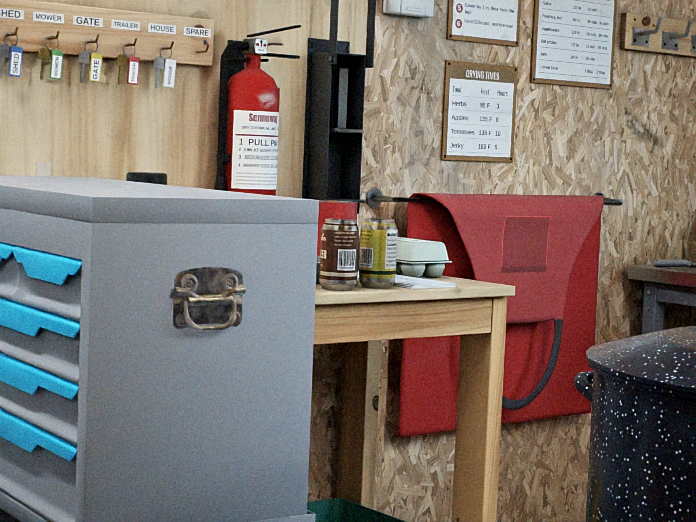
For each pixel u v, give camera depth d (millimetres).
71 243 1384
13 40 2471
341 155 2955
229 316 1436
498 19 3213
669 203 3653
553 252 3244
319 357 2990
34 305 1467
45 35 2507
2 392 1567
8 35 2455
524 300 3199
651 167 3596
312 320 1496
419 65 3089
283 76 2852
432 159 3136
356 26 2956
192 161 2738
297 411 1496
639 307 3617
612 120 3490
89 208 1347
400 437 3152
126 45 2599
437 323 2544
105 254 1354
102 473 1373
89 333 1352
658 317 3512
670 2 3584
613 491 1054
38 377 1458
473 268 3089
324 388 3006
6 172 2503
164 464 1411
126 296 1371
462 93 3165
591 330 3425
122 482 1387
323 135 2859
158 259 1387
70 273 1386
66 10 2528
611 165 3503
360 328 2434
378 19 3007
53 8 2512
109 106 2616
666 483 999
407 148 3089
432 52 3108
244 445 1462
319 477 3019
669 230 3663
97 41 2571
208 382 1431
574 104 3401
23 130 2515
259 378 1465
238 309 1443
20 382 1501
